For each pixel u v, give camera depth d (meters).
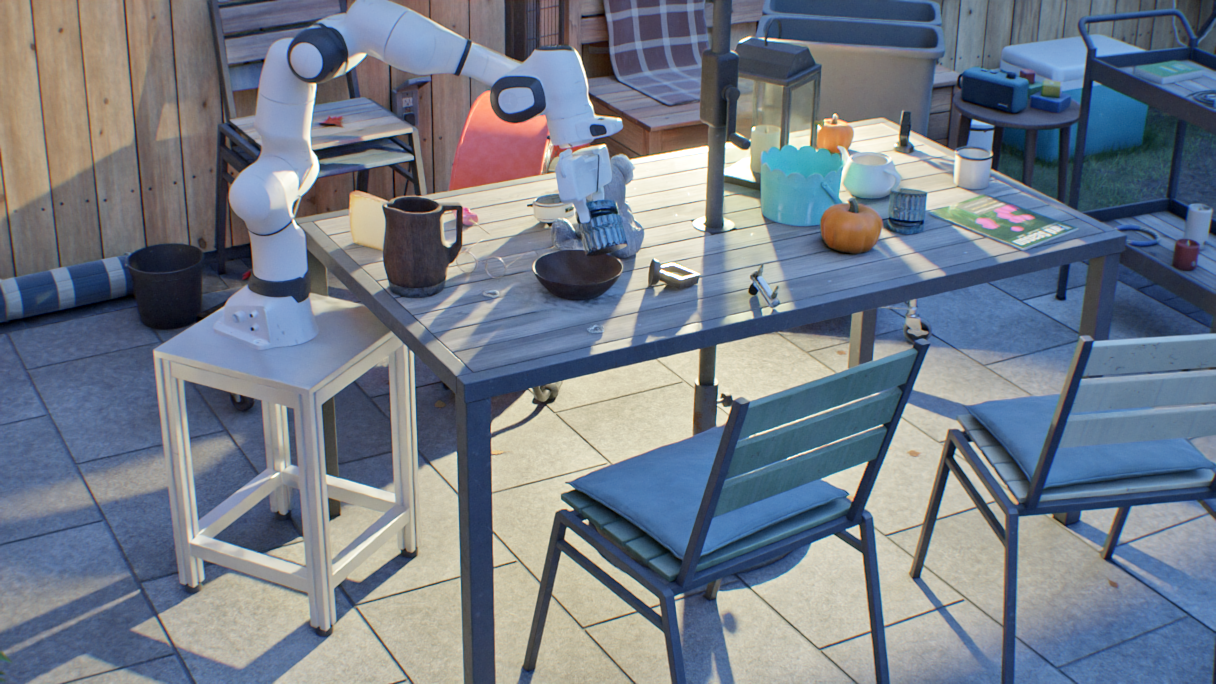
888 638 3.674
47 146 5.042
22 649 3.580
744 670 3.568
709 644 3.650
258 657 3.580
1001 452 3.474
